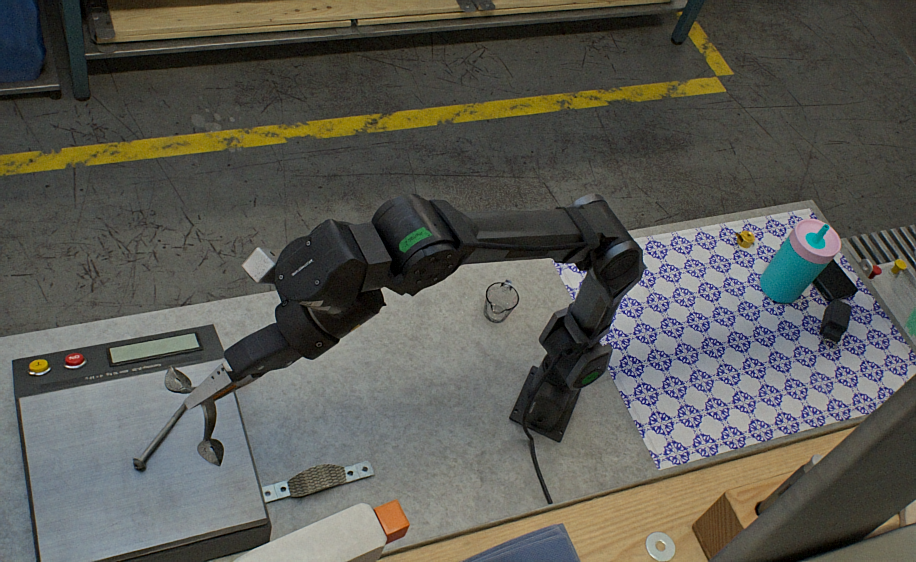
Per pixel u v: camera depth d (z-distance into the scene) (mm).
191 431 1216
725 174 3162
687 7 3413
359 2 3029
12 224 2515
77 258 2493
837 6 3878
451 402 1405
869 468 186
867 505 215
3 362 1306
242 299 1439
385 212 898
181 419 1223
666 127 3242
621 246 1059
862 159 3343
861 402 1551
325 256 847
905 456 189
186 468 1186
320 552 472
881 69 3681
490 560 779
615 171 3070
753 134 3309
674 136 3223
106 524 1127
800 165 3261
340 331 918
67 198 2597
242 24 2876
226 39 2889
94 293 2442
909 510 746
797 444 913
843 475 184
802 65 3598
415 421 1375
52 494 1136
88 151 2705
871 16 3884
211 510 1161
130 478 1165
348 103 3017
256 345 904
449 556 783
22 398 1198
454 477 1336
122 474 1166
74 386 1238
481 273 1556
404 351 1441
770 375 1546
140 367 1276
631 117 3238
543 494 1347
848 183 3254
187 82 2935
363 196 2804
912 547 239
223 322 1410
